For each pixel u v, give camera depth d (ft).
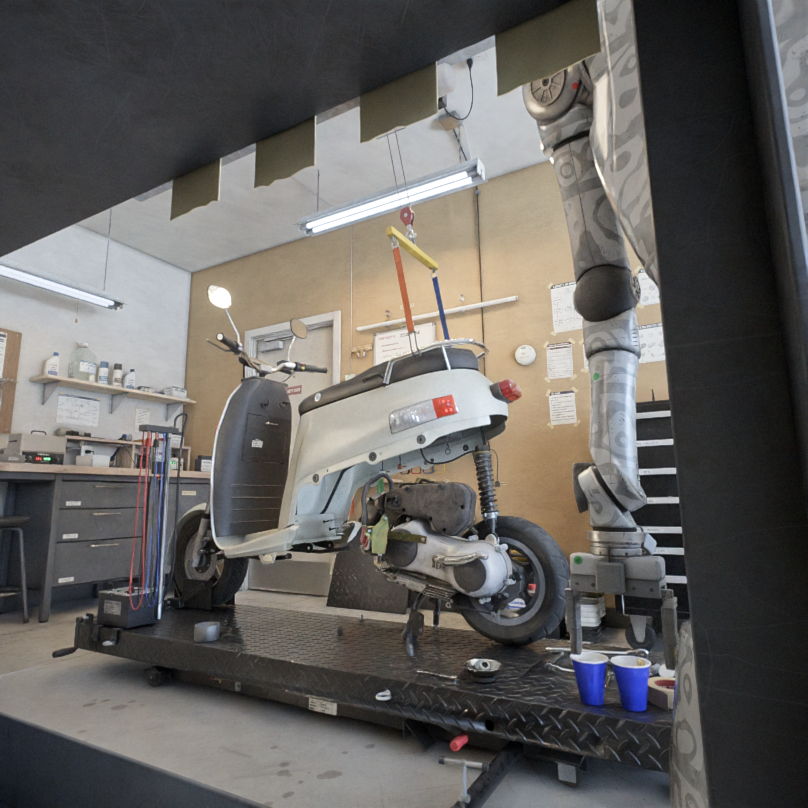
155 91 0.730
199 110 0.766
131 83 0.716
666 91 0.541
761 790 0.425
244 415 7.769
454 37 0.651
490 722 5.041
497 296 11.224
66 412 12.790
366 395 6.681
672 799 1.734
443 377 6.270
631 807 3.887
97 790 0.791
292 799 4.048
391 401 6.329
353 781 4.296
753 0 0.429
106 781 0.784
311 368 9.032
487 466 6.106
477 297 11.450
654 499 7.709
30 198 0.981
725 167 0.504
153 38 0.647
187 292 16.160
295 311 13.993
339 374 12.928
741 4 0.486
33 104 0.751
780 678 0.430
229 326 15.159
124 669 7.268
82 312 13.355
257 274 14.903
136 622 6.936
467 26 0.636
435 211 12.295
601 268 2.581
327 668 5.208
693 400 0.489
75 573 10.849
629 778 4.288
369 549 5.956
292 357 14.043
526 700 4.291
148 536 12.222
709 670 0.454
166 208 12.744
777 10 1.635
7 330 11.805
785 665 0.429
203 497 13.710
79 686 6.614
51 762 0.853
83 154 0.860
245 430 7.786
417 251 7.298
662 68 0.546
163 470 7.484
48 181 0.930
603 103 2.251
